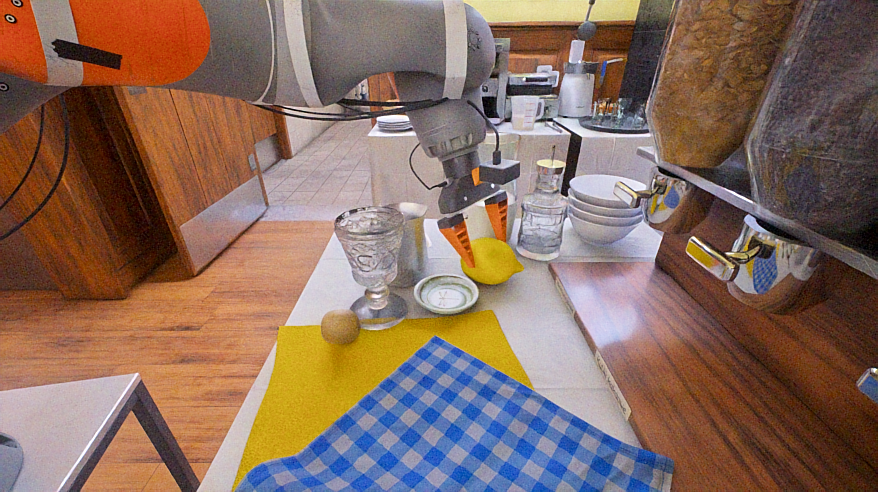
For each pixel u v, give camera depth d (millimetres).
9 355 1475
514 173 492
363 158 4050
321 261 657
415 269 575
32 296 1827
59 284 1755
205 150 2024
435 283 570
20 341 1546
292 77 386
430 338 480
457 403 389
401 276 573
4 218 1677
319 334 488
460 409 383
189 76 335
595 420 374
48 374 1387
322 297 562
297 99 416
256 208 2576
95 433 555
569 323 505
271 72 374
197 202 1963
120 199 1821
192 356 1460
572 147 1810
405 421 372
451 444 351
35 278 1838
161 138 1711
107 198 1749
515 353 456
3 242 1738
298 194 3068
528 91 1821
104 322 1647
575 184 710
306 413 383
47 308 1741
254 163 2539
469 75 440
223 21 327
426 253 592
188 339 1545
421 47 404
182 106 1845
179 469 762
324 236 2379
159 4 292
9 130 1405
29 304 1770
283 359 449
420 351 458
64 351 1491
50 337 1565
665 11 1656
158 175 1695
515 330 493
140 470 1067
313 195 3044
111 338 1556
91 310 1724
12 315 1698
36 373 1392
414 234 553
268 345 1509
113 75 302
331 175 3519
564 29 1992
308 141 4658
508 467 328
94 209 1679
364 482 314
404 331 492
